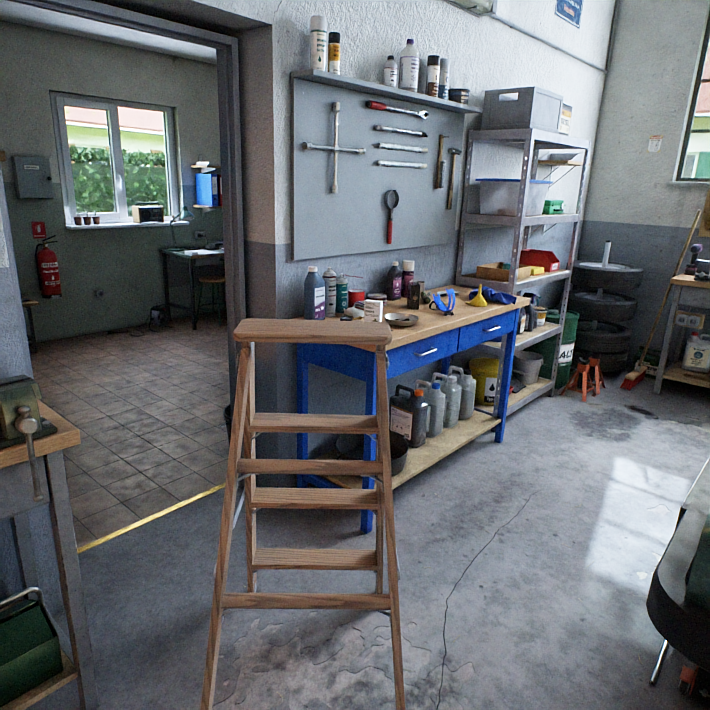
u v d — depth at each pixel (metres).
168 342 5.100
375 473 1.311
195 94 5.560
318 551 1.942
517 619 1.976
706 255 4.293
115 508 2.550
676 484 2.923
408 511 2.603
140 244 5.479
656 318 4.202
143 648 1.803
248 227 2.392
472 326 2.728
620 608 2.044
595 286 4.286
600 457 3.190
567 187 4.438
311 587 2.097
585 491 2.826
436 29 2.766
